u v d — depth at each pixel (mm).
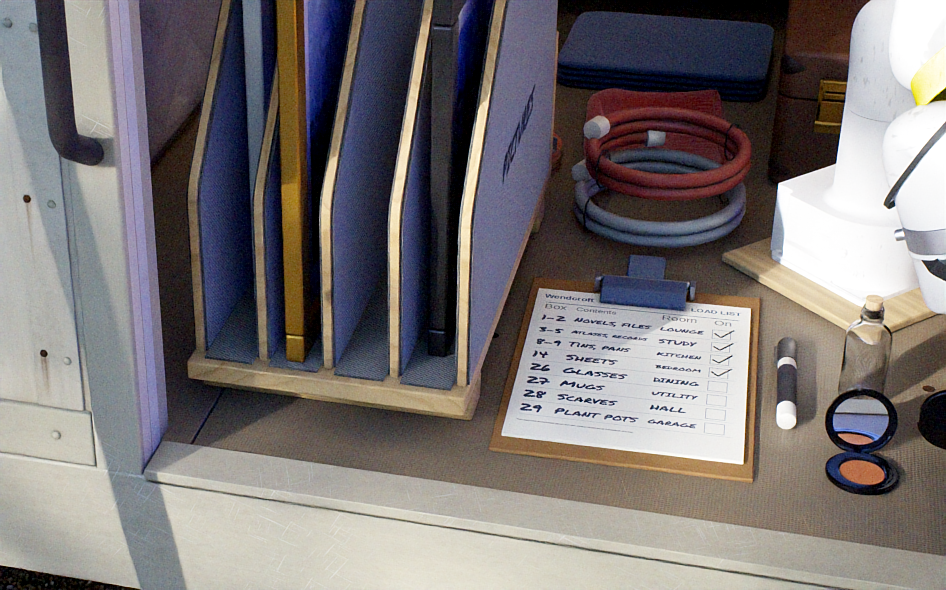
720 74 2196
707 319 1733
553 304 1769
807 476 1513
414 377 1576
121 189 1425
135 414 1526
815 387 1633
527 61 1682
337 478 1531
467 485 1515
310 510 1518
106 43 1360
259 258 1564
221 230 1630
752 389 1627
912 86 1392
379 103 1647
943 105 1360
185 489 1548
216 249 1621
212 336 1640
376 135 1650
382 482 1524
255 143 1622
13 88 1409
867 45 1672
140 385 1524
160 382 1575
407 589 1528
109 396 1525
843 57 1902
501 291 1692
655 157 1982
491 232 1586
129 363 1502
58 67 1312
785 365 1636
